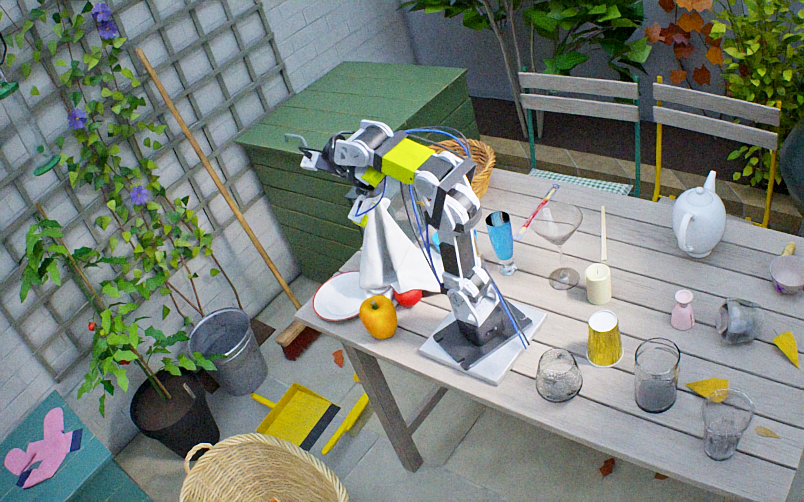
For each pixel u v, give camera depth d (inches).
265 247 109.12
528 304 55.84
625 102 93.40
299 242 106.79
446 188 42.51
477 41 115.26
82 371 85.59
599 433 43.68
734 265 51.79
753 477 36.73
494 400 48.71
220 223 100.61
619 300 52.91
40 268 69.58
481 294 49.65
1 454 68.57
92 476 63.34
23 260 75.22
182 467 87.97
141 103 81.34
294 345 98.79
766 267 50.39
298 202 98.27
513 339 52.14
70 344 83.30
